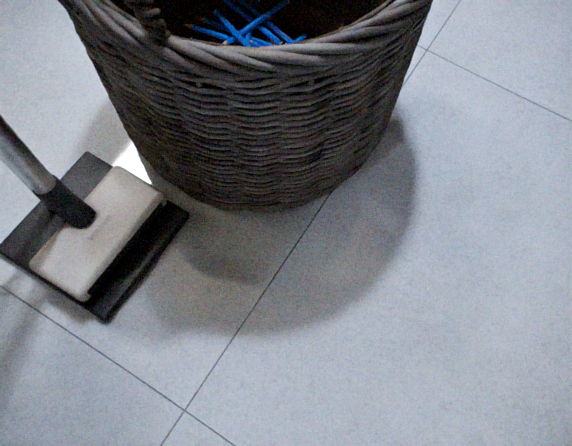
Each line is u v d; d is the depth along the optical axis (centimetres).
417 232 95.7
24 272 91.1
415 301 91.2
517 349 88.9
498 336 89.6
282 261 93.0
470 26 112.3
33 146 99.5
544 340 89.6
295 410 84.4
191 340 87.8
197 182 88.1
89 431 82.6
